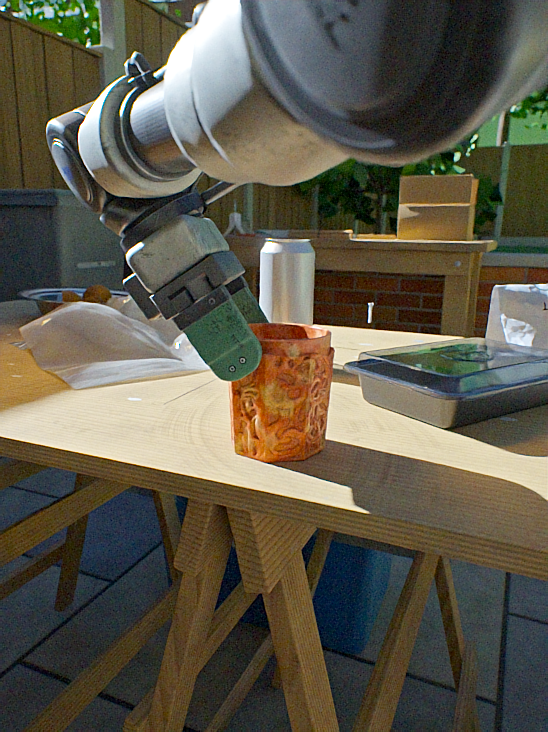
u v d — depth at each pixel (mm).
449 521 348
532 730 1085
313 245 2371
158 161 330
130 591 1462
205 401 581
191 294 395
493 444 477
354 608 1219
